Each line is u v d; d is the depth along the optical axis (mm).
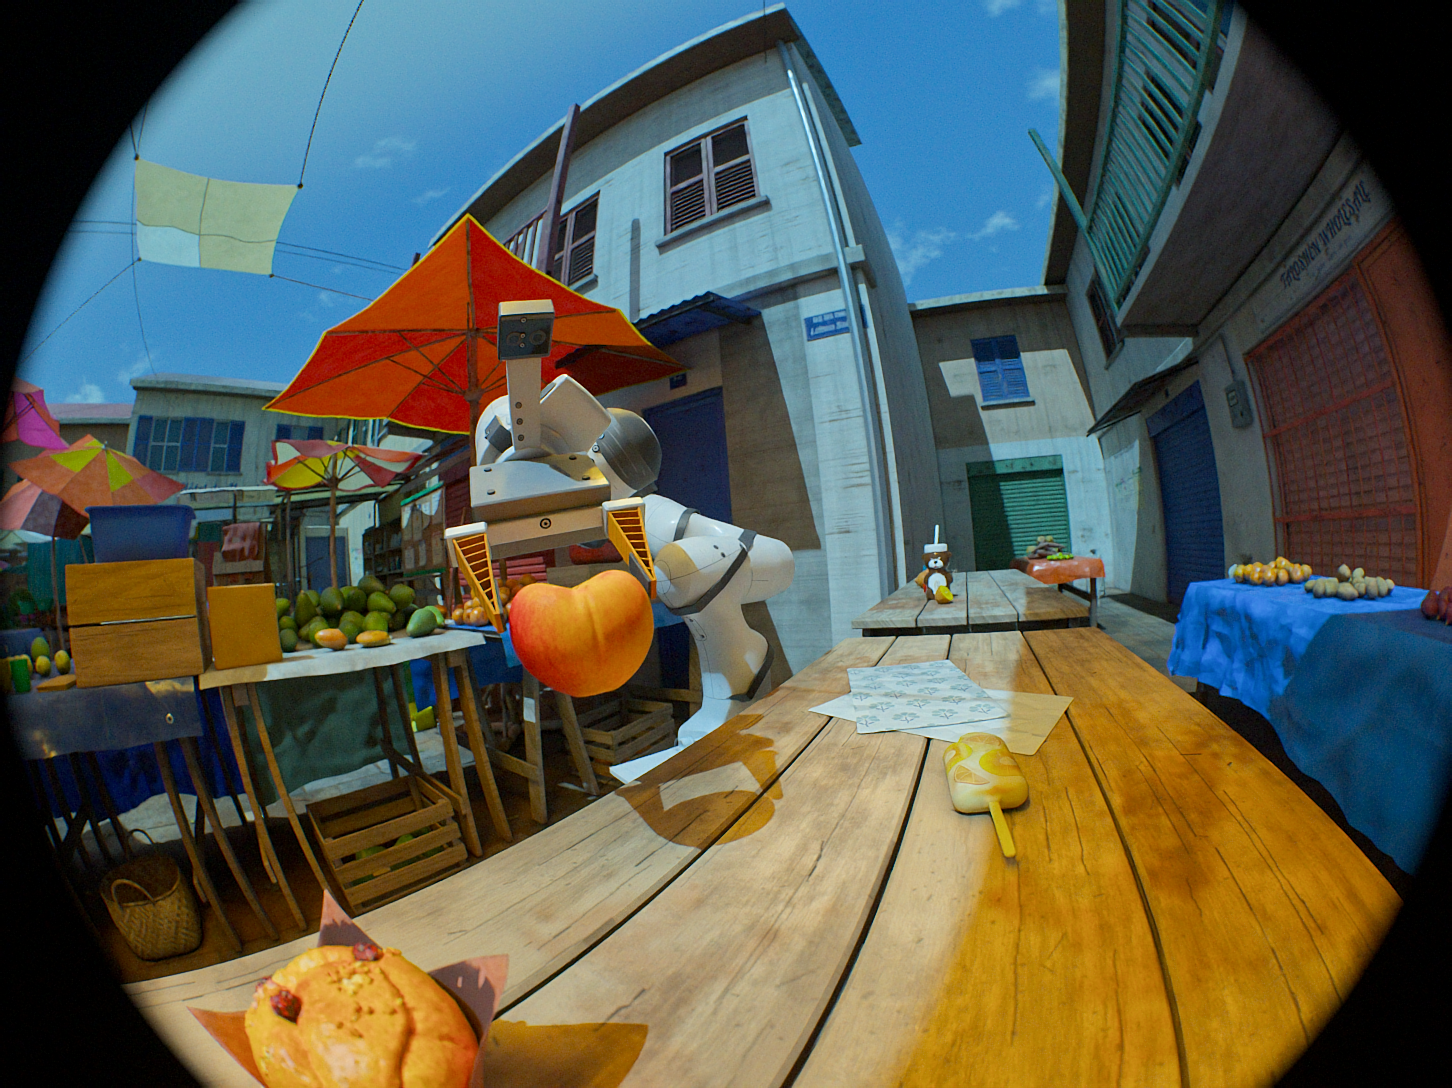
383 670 1644
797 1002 124
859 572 2556
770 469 2791
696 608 635
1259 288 1231
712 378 2961
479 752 1269
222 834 452
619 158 3408
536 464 330
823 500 2641
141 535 385
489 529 274
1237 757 176
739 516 2903
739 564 674
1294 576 845
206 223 536
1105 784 230
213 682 523
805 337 2638
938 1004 108
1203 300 1857
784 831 267
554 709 2496
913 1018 104
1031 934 130
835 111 4300
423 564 3224
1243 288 1380
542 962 143
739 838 263
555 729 2479
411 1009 59
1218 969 52
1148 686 367
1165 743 245
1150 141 1055
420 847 971
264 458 6430
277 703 1143
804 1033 107
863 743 400
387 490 5750
